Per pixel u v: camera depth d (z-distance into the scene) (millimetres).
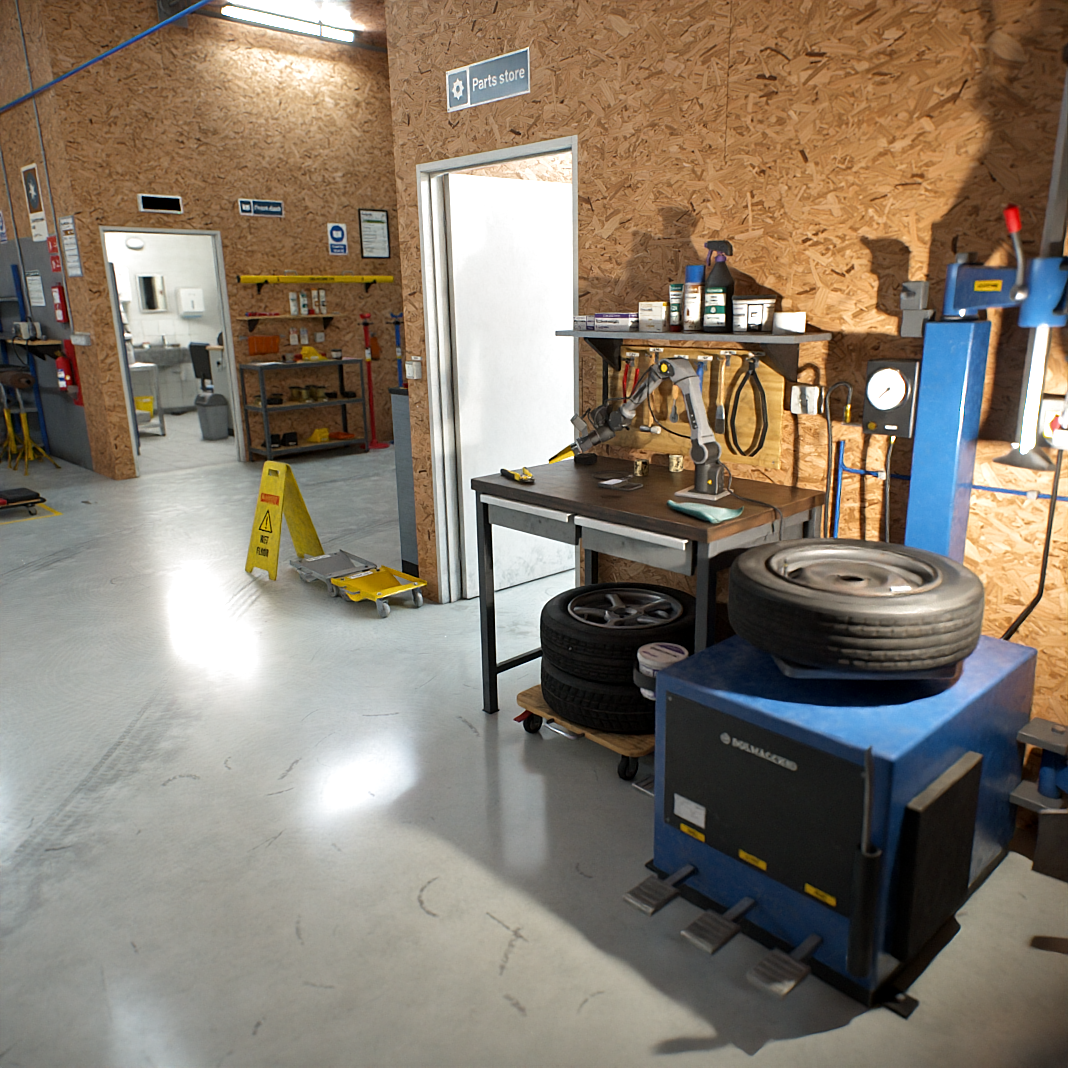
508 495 2931
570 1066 1796
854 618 1886
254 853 2489
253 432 8328
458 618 4237
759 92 2685
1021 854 2435
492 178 4106
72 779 2895
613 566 3513
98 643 4020
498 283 4239
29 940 2184
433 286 4052
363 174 8634
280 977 2041
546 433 4624
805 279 2691
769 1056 1813
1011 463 2038
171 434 10048
